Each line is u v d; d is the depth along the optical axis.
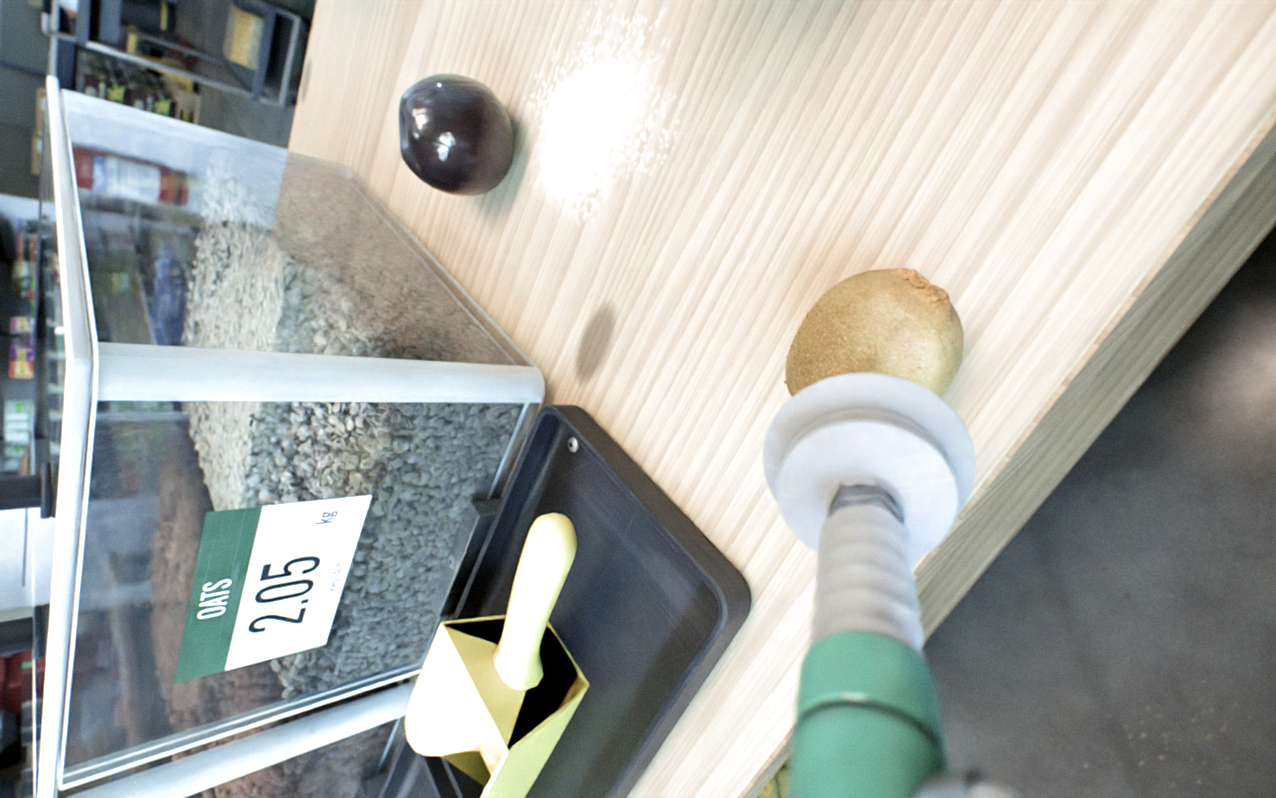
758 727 0.241
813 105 0.230
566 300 0.331
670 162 0.280
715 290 0.261
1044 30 0.179
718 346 0.259
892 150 0.209
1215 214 0.166
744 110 0.252
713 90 0.264
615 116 0.306
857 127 0.218
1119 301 0.166
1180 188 0.157
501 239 0.376
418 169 0.338
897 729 0.069
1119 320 0.168
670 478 0.276
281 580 0.289
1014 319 0.183
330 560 0.300
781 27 0.241
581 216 0.323
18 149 5.677
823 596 0.098
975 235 0.190
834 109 0.224
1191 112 0.156
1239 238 0.518
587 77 0.322
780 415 0.138
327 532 0.289
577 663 0.312
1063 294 0.174
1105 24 0.169
